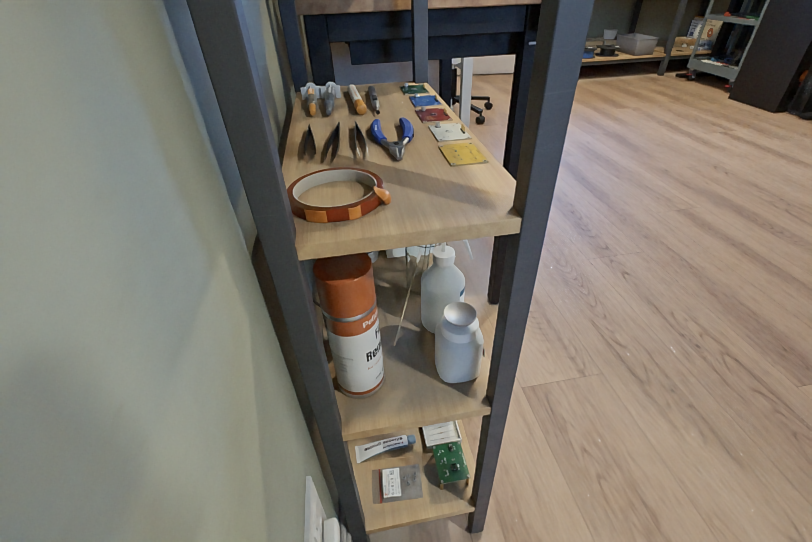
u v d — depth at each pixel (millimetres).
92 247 135
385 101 639
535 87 287
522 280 382
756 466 849
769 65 2676
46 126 122
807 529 754
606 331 1166
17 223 107
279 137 561
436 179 405
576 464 863
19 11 117
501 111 2887
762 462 856
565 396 997
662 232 1574
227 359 247
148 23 200
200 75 266
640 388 1010
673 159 2131
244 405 268
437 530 769
